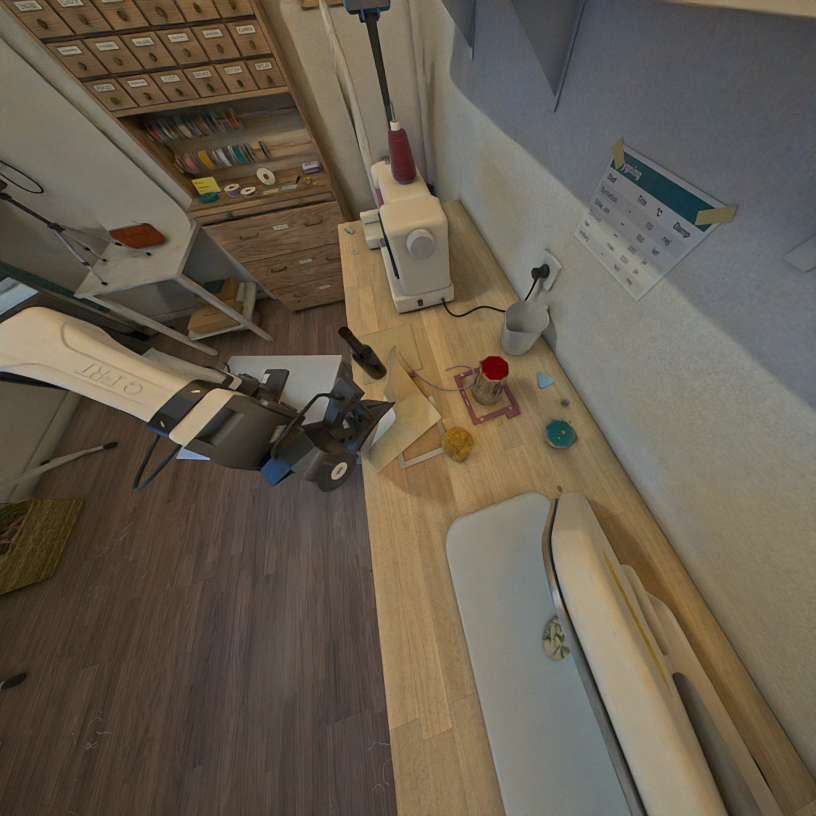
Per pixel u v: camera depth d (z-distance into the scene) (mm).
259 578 1141
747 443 293
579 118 390
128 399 216
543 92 447
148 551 1214
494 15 518
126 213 1325
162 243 1334
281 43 1016
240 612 1085
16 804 858
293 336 1860
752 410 279
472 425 582
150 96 934
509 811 283
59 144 1060
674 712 154
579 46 356
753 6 94
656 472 440
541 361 661
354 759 874
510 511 430
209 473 1387
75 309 229
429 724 362
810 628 284
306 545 1197
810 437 240
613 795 285
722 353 291
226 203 1197
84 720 948
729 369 289
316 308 1996
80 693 984
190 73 915
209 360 1783
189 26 916
